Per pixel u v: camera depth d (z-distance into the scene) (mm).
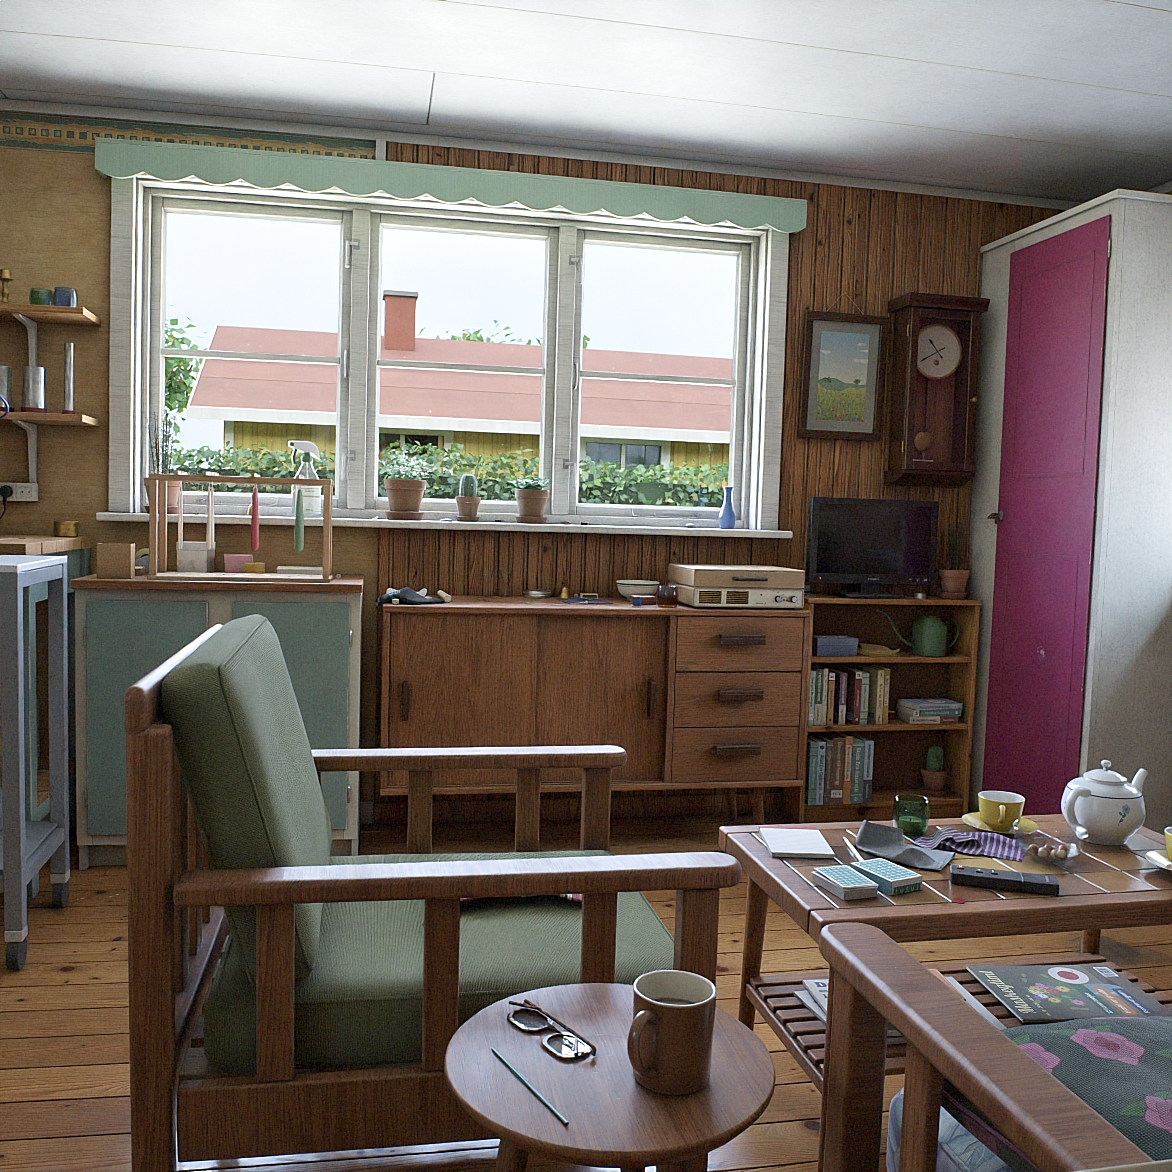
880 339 3551
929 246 3603
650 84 2824
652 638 3123
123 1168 1570
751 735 3173
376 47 2638
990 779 3534
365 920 1560
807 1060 1624
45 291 3085
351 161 3133
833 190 3521
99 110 3064
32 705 2612
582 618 3077
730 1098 976
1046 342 3270
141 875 1209
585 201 3277
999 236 3652
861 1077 1058
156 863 1211
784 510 3568
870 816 3545
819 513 3479
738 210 3374
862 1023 1054
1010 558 3446
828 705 3492
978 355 3665
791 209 3408
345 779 2943
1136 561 3050
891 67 2660
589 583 3454
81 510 3148
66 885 2594
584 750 1972
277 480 2866
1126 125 2974
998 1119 780
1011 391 3452
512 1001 1131
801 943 2514
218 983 1360
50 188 3067
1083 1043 956
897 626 3657
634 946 1492
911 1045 960
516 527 3267
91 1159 1587
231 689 1284
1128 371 3001
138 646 2811
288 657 2889
